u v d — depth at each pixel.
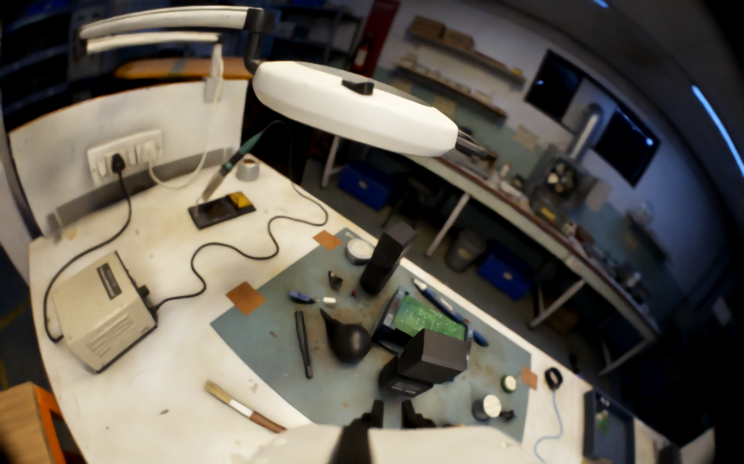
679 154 0.857
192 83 0.429
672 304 1.213
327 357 0.357
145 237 0.383
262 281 0.425
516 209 1.443
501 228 2.236
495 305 1.825
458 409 0.340
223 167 0.449
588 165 1.529
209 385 0.256
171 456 0.162
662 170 1.047
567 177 1.520
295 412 0.277
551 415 0.353
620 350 1.774
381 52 2.073
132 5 1.181
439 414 0.327
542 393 0.398
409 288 0.534
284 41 2.518
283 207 0.607
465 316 0.520
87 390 0.151
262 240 0.500
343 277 0.497
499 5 1.314
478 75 1.746
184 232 0.435
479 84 1.781
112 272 0.225
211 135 0.573
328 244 0.557
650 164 1.122
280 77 0.129
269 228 0.527
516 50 1.460
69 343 0.132
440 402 0.345
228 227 0.491
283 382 0.303
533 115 1.649
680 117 0.638
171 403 0.215
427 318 0.412
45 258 0.218
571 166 1.440
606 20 0.604
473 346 0.459
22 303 0.419
